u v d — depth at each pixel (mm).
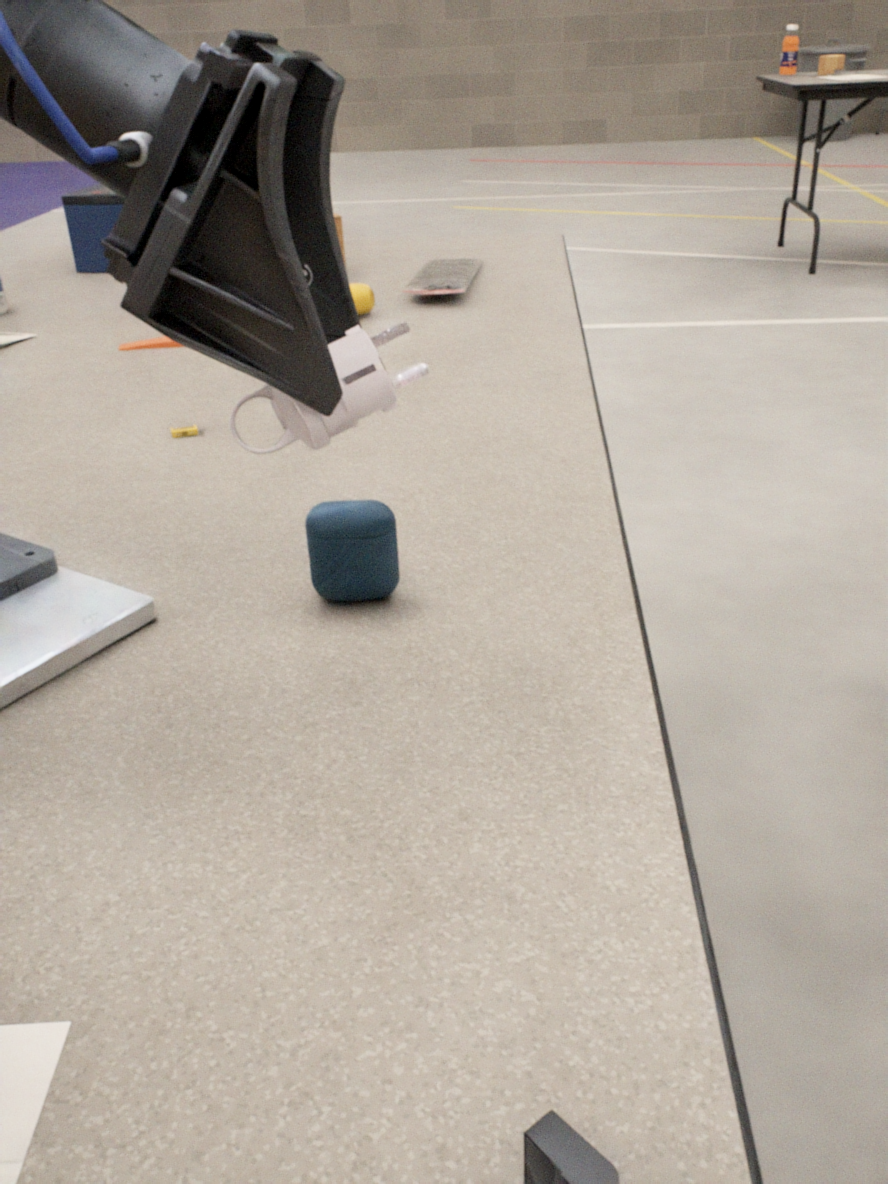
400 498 674
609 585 560
